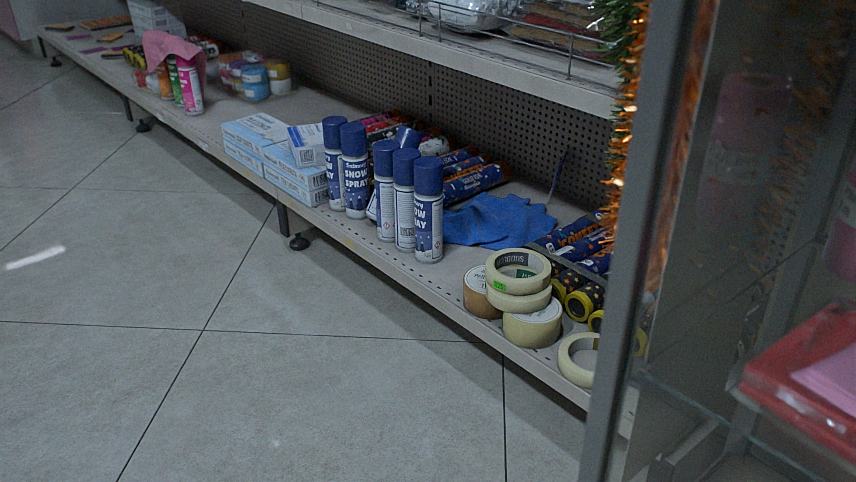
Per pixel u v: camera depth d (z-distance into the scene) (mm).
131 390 1234
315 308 1441
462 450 1107
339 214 1439
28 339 1361
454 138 1678
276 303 1458
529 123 1514
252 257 1616
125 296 1485
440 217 1233
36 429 1155
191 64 1879
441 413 1178
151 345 1342
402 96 1838
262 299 1470
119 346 1340
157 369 1282
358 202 1396
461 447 1113
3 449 1118
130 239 1693
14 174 2024
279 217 1593
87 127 2344
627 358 510
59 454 1108
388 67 1842
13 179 1995
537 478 1058
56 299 1478
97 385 1246
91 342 1351
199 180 1977
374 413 1179
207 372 1273
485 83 1578
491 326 1109
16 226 1755
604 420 541
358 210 1405
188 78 1891
